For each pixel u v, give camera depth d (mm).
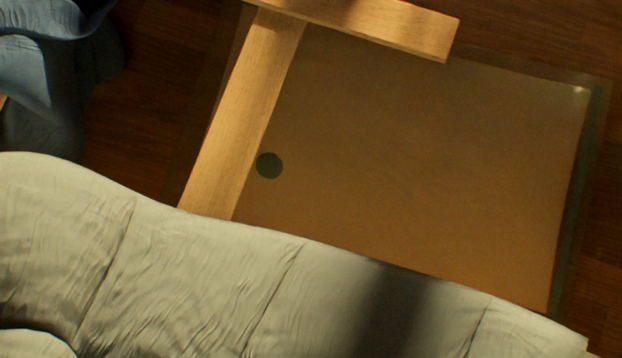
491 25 2482
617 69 2462
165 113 2384
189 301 1642
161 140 2365
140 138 2364
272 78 2099
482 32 2476
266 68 2105
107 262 1602
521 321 1672
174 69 2416
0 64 2058
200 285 1654
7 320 1523
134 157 2350
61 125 2134
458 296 1672
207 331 1624
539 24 2488
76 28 2139
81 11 2152
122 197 1657
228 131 2062
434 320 1651
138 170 2342
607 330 2279
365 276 1677
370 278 1675
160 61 2421
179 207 2013
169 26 2448
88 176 1640
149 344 1615
